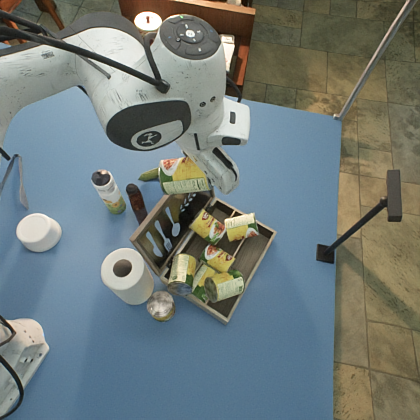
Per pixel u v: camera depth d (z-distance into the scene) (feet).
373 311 5.738
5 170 3.881
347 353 5.405
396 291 5.926
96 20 1.300
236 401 2.961
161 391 2.961
